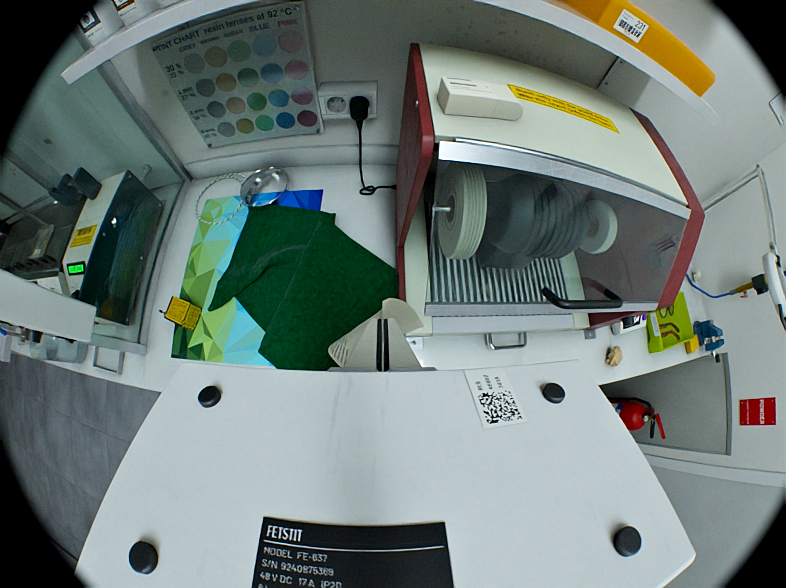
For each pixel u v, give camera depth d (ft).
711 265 1.992
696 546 1.298
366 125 1.683
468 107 0.681
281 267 1.687
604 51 0.902
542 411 0.178
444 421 0.173
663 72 0.530
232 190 1.855
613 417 0.166
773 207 1.009
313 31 0.944
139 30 0.330
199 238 1.701
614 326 1.778
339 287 1.690
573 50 0.967
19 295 0.348
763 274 1.173
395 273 1.674
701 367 2.096
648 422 2.859
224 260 1.673
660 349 1.680
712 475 1.495
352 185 1.951
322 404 0.179
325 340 1.586
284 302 1.563
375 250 1.805
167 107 1.125
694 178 1.697
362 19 0.913
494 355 1.673
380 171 2.018
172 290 1.566
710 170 1.499
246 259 1.678
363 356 0.316
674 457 2.212
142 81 0.848
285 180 1.918
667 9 0.457
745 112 0.725
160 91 0.984
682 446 2.130
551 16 0.493
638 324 1.742
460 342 1.677
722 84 0.667
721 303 1.857
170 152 1.480
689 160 1.501
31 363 2.986
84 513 2.273
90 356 1.292
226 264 1.666
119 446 3.203
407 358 0.317
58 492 2.152
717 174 1.504
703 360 2.078
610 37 0.494
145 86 0.892
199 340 1.493
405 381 0.204
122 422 3.387
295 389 0.188
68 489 2.330
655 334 1.742
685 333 1.864
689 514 1.673
